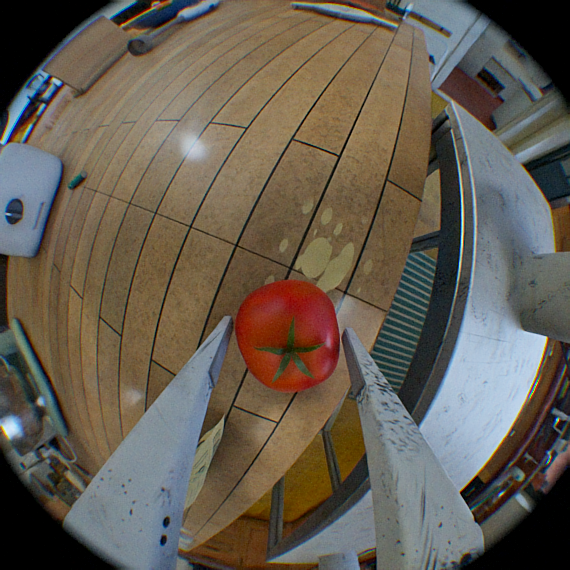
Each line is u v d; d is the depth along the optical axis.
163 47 0.127
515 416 0.107
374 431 0.053
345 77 0.130
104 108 0.133
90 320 0.142
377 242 0.136
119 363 0.143
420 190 0.134
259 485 0.145
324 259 0.137
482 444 0.108
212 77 0.132
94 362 0.144
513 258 0.102
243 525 0.937
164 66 0.130
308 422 0.141
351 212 0.136
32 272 0.144
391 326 1.031
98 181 0.137
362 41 0.125
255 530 0.901
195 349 0.140
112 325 0.141
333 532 0.115
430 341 0.140
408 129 0.132
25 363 0.113
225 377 0.141
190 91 0.133
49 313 0.144
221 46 0.129
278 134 0.134
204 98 0.133
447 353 0.113
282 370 0.084
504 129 0.691
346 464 1.073
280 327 0.083
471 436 0.108
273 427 0.142
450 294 0.128
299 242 0.137
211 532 0.157
